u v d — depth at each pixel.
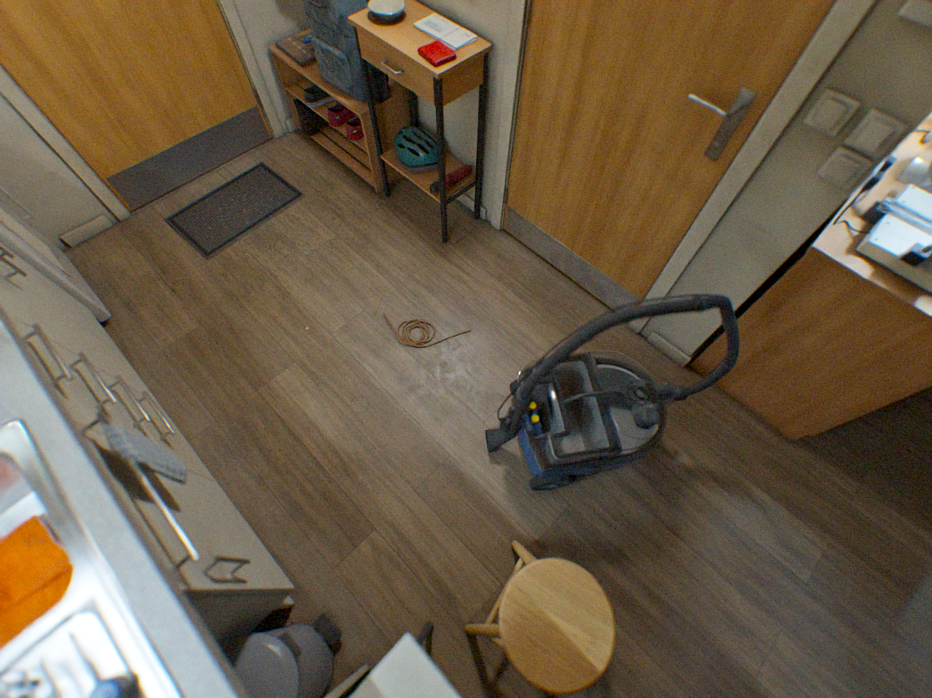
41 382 0.879
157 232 2.231
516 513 1.647
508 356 1.954
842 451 1.792
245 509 1.628
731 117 1.195
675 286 1.706
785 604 1.530
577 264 2.043
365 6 1.758
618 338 2.013
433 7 1.688
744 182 1.264
